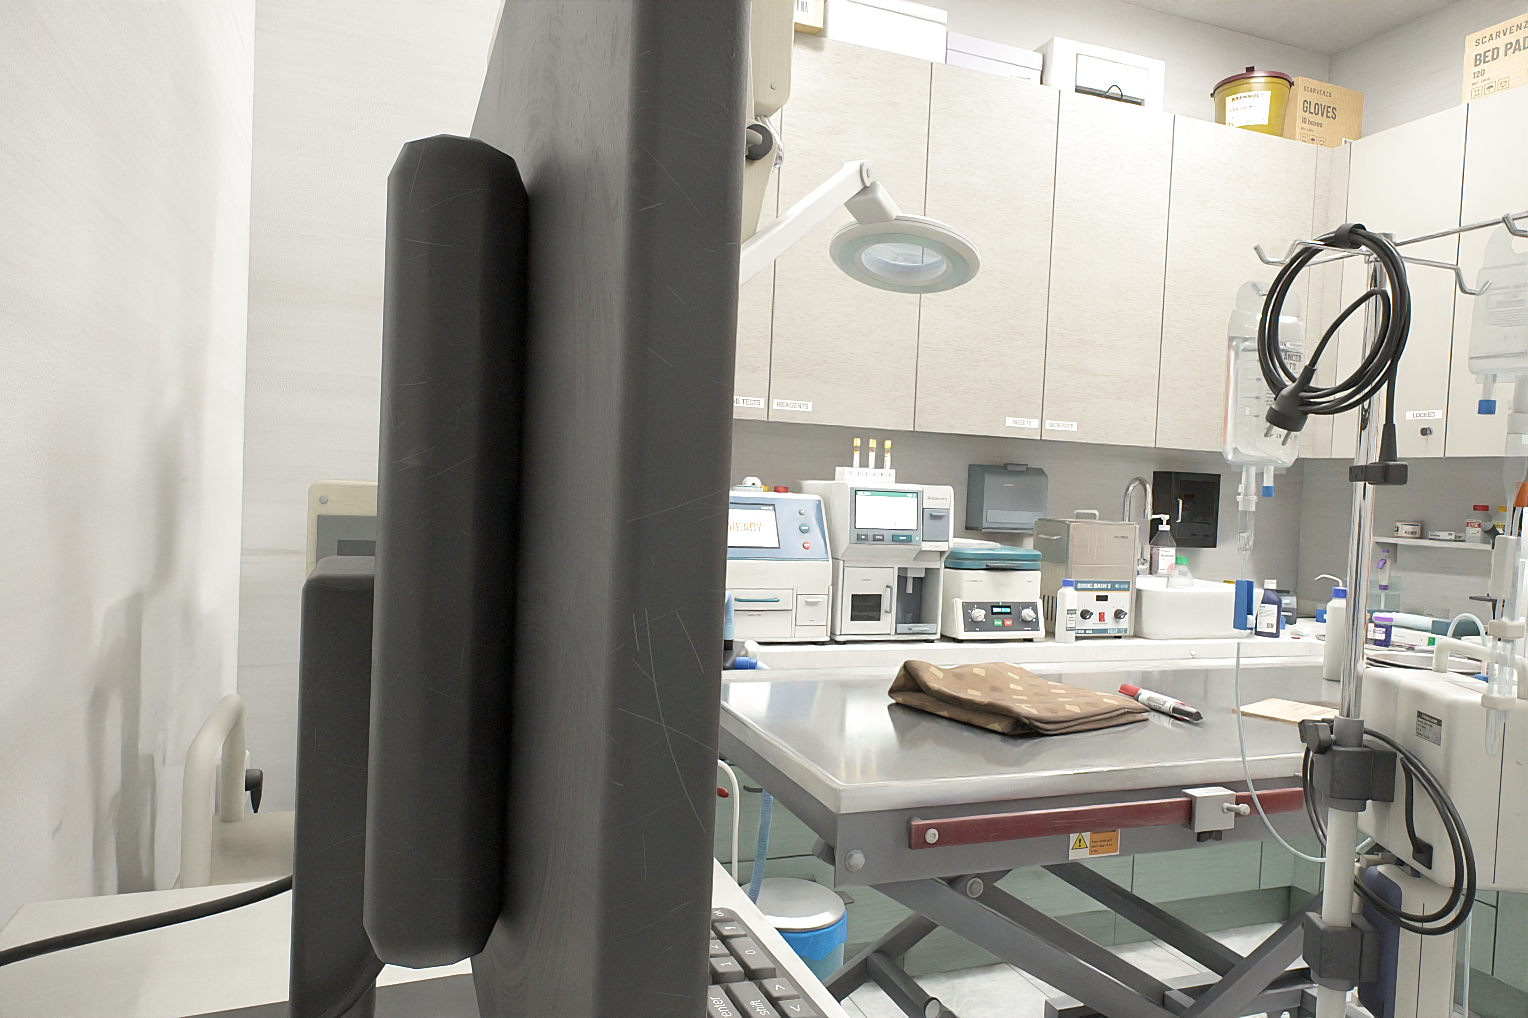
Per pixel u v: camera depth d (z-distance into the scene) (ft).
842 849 3.402
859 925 8.300
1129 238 9.892
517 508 0.806
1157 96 10.025
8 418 2.233
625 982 0.477
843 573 8.259
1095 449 11.289
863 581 8.307
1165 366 10.123
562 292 0.631
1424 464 10.989
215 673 5.243
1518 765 2.881
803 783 3.639
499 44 1.063
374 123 6.182
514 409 0.788
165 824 4.093
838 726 4.386
